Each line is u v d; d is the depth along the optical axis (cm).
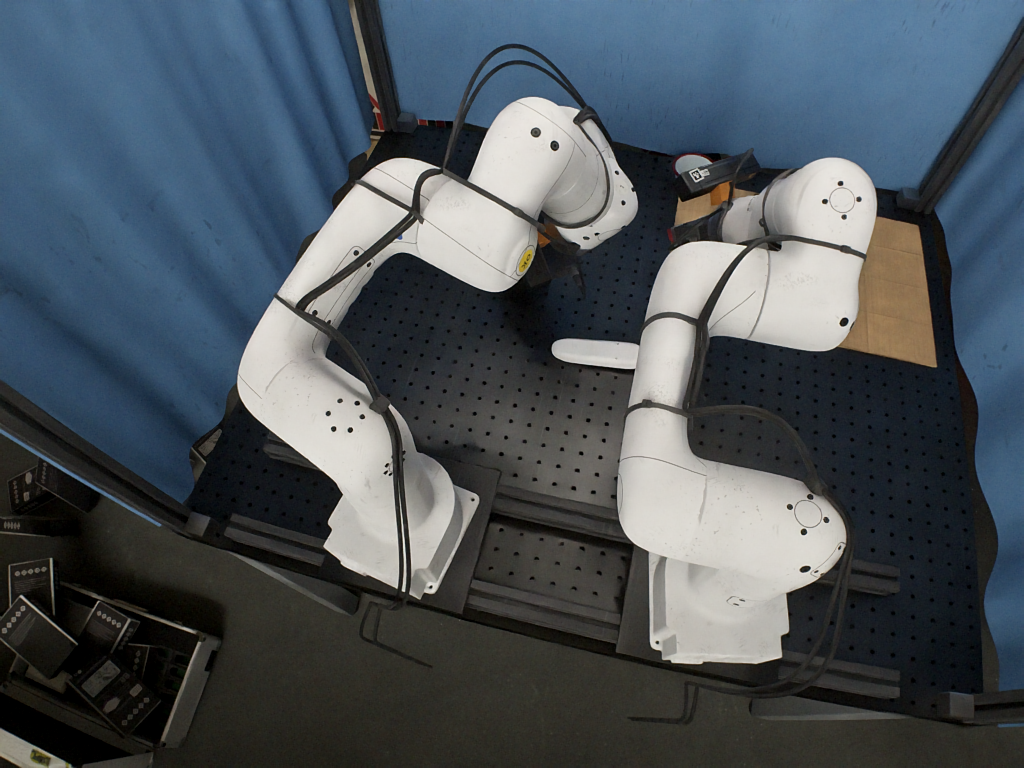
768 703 111.8
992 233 79.6
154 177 62.4
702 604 56.6
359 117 104.3
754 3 80.9
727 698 123.5
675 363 45.2
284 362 48.5
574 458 77.6
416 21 96.4
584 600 68.6
